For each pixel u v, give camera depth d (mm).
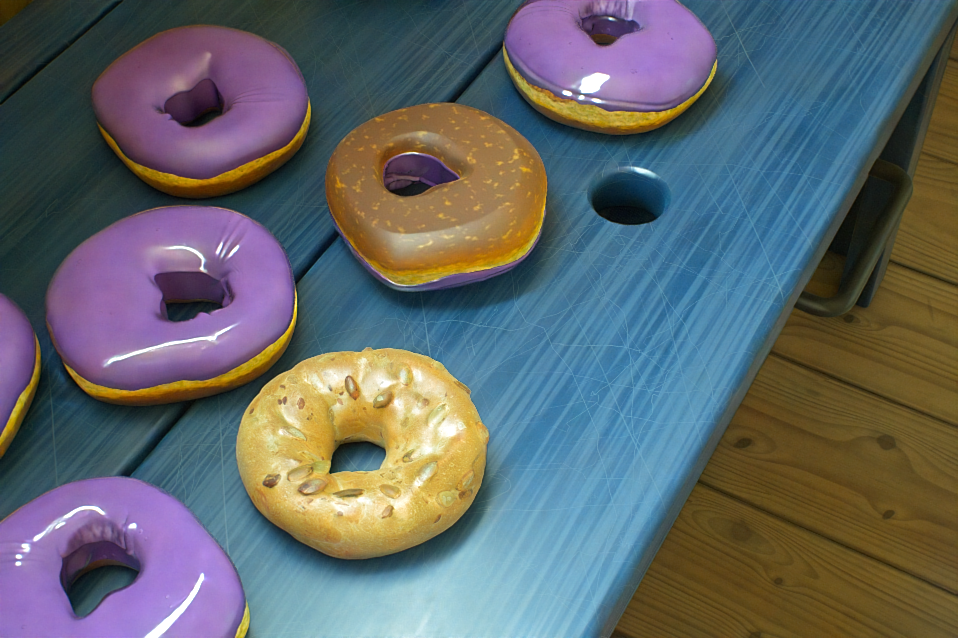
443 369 535
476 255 570
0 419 522
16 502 526
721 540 1039
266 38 700
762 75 679
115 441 543
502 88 674
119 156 632
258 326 544
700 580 1017
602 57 637
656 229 613
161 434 550
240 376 547
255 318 544
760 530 1044
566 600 497
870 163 657
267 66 636
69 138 654
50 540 481
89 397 557
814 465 1081
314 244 610
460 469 504
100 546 497
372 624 492
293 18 710
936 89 1033
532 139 651
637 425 546
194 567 471
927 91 1006
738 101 667
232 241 568
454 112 616
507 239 572
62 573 485
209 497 526
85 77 682
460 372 563
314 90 675
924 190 1272
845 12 709
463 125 610
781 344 1158
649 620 997
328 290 592
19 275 599
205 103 653
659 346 571
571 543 512
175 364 534
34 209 625
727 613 1000
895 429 1102
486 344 573
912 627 992
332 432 524
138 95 626
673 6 663
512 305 586
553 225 615
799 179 632
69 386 561
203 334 537
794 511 1054
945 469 1077
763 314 581
